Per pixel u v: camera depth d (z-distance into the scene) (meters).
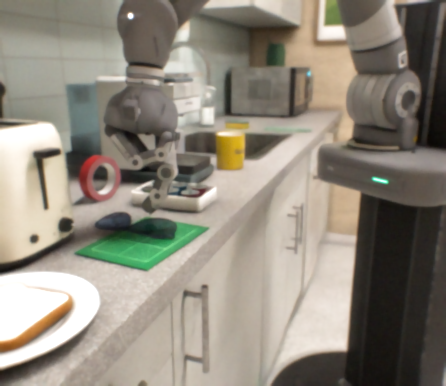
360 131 0.972
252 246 1.136
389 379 1.152
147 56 0.648
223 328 0.968
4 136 0.570
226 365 1.018
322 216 2.632
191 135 1.815
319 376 1.330
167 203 0.849
